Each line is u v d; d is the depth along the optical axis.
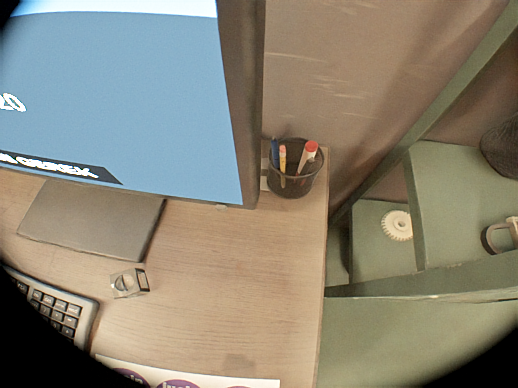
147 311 0.326
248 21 0.105
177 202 0.429
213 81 0.136
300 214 0.434
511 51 0.313
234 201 0.301
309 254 0.395
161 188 0.290
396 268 0.645
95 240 0.365
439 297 0.603
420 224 0.382
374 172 0.605
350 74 0.387
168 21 0.106
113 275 0.320
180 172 0.244
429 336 0.898
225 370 0.290
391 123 0.475
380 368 0.822
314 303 0.352
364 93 0.418
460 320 0.936
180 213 0.418
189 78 0.135
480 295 0.607
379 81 0.392
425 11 0.288
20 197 0.403
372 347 0.870
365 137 0.522
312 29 0.329
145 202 0.410
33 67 0.136
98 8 0.102
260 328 0.327
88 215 0.387
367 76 0.387
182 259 0.375
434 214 0.388
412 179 0.433
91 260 0.358
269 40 0.350
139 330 0.309
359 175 0.669
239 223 0.416
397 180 0.672
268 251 0.393
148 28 0.110
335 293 0.720
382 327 0.917
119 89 0.148
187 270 0.366
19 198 0.401
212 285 0.356
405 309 0.962
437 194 0.411
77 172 0.279
